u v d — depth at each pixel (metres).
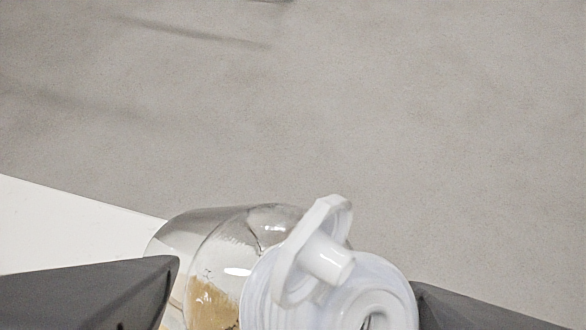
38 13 1.529
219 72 1.384
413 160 1.218
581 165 1.199
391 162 1.216
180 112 1.313
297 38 1.446
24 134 1.288
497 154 1.221
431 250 1.095
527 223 1.123
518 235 1.108
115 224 0.264
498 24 1.456
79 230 0.262
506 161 1.210
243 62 1.401
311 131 1.271
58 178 1.215
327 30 1.460
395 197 1.166
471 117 1.282
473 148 1.232
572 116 1.276
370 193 1.173
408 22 1.469
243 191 1.184
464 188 1.174
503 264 1.074
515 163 1.206
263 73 1.378
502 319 0.087
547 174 1.188
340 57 1.402
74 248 0.257
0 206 0.271
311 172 1.207
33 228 0.263
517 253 1.086
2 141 1.278
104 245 0.257
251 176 1.205
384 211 1.147
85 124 1.300
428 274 1.067
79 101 1.341
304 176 1.202
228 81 1.366
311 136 1.263
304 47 1.426
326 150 1.239
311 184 1.189
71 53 1.436
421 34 1.442
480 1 1.509
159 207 1.167
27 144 1.271
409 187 1.179
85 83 1.375
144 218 0.265
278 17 1.494
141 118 1.306
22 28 1.495
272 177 1.202
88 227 0.263
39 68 1.408
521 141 1.239
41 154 1.254
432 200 1.159
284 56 1.410
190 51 1.429
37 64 1.416
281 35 1.454
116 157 1.244
